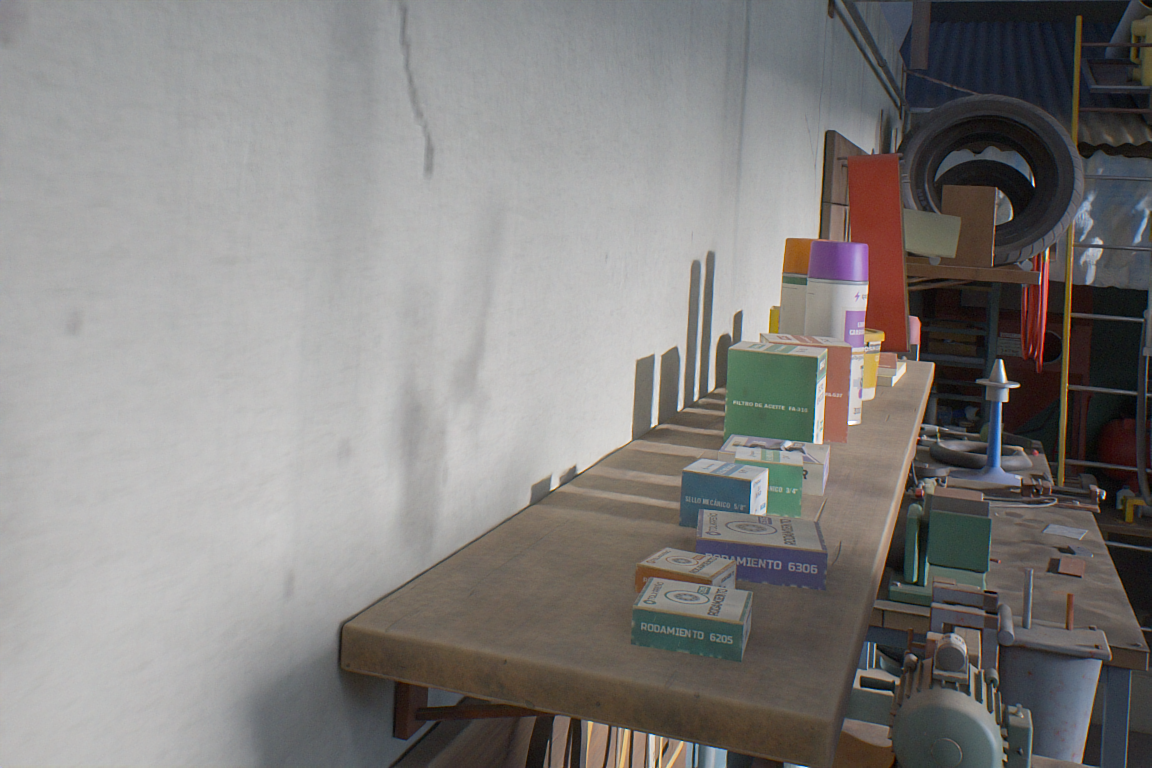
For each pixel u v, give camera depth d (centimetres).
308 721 65.4
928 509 282.0
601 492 102.2
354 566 69.5
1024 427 826.5
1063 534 337.7
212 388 55.4
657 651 66.2
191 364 53.8
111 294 48.6
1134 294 804.5
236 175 56.3
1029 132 435.2
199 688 55.7
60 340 46.0
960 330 704.8
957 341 736.8
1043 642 222.5
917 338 401.6
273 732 62.1
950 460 452.7
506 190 88.9
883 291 270.3
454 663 65.4
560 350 102.7
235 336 57.0
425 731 80.3
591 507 96.9
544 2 94.5
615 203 116.1
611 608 72.8
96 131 47.2
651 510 97.0
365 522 70.5
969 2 973.6
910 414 152.9
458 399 82.5
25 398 44.4
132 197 49.5
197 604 55.2
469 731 81.2
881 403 160.9
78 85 46.1
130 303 49.7
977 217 413.6
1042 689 224.1
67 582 47.0
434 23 75.7
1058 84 635.9
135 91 49.3
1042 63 689.3
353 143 66.7
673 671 63.4
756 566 79.5
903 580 275.7
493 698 64.6
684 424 136.9
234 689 58.5
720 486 91.7
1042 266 494.2
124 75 48.6
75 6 45.8
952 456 452.1
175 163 52.0
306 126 62.0
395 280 72.5
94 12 46.8
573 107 102.6
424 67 74.7
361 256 68.3
